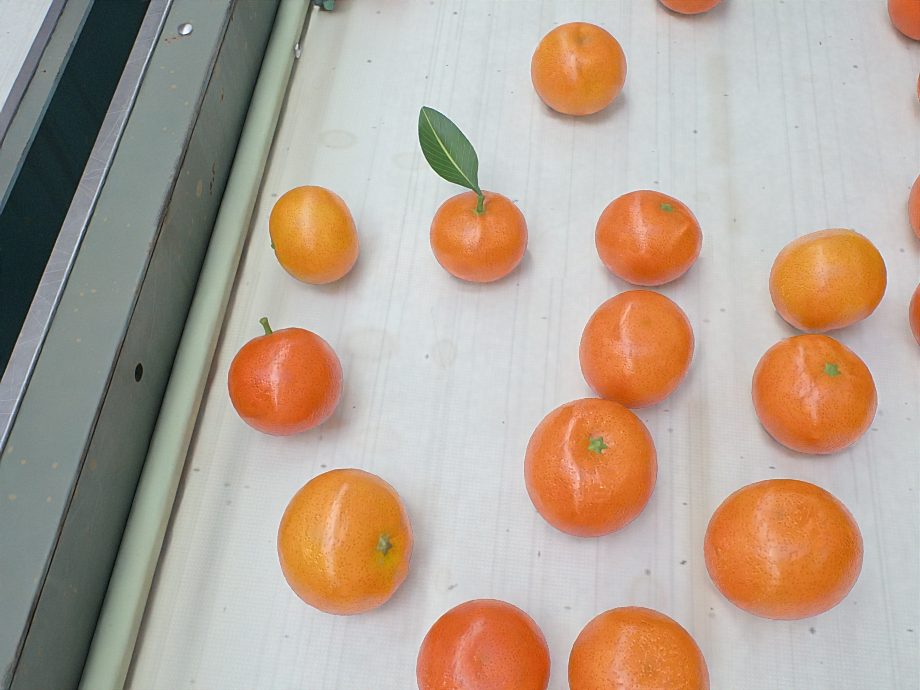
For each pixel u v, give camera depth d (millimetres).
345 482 385
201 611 412
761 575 373
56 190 955
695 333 483
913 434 455
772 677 399
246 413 417
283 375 408
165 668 400
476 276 476
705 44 587
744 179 533
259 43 548
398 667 401
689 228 465
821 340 430
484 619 367
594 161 539
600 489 389
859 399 415
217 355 475
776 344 440
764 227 517
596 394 465
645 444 402
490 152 542
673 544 428
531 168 537
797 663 402
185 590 416
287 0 580
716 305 491
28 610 336
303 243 458
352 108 559
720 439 454
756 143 547
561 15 599
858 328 485
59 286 401
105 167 433
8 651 329
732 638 407
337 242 462
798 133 551
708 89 568
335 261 466
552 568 422
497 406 462
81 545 373
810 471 446
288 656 403
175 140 445
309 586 374
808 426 417
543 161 539
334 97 563
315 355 419
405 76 572
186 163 448
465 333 482
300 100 562
